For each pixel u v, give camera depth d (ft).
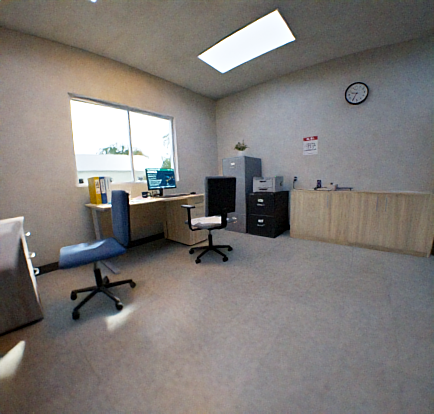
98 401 2.195
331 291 4.543
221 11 5.200
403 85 6.096
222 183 6.232
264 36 6.322
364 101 7.169
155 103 9.044
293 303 4.228
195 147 11.452
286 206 10.150
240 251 7.696
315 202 8.064
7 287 3.235
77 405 2.103
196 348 3.154
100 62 6.835
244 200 9.928
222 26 5.876
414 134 6.229
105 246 4.436
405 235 6.022
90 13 4.668
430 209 5.398
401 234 6.106
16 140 5.193
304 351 2.927
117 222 4.670
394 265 5.481
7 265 1.308
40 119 5.633
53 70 5.660
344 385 2.254
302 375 2.511
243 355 2.964
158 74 8.765
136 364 2.832
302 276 5.410
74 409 2.044
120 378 2.572
